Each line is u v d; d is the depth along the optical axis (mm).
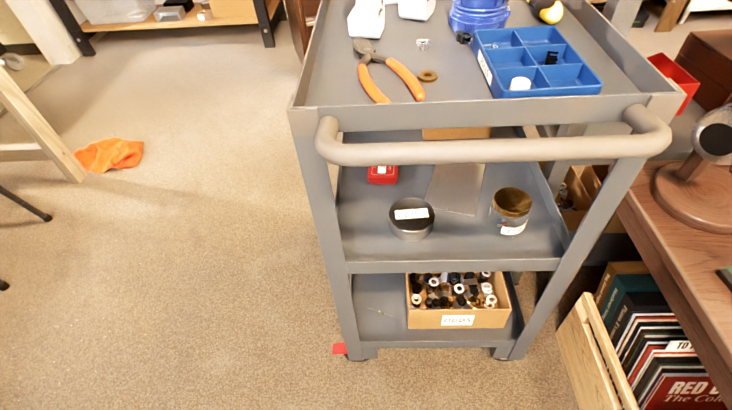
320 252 1259
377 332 884
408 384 962
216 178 1541
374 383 969
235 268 1234
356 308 928
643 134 340
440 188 755
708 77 831
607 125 833
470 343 836
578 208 1141
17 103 1307
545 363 979
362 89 476
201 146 1693
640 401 716
